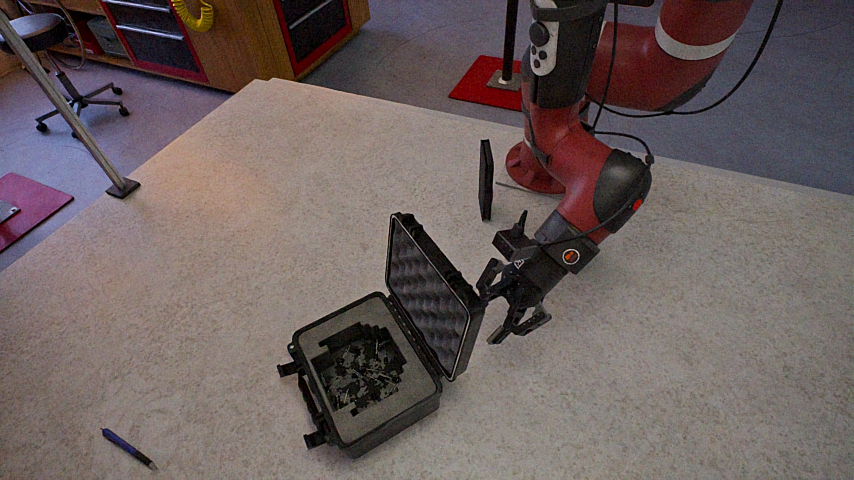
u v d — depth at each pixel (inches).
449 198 42.21
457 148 47.19
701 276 34.54
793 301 32.58
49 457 28.72
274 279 37.15
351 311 31.40
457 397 29.54
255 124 52.81
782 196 39.53
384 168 45.80
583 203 25.32
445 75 120.23
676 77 27.35
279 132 51.37
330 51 127.62
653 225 38.30
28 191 98.09
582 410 28.45
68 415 30.51
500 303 34.14
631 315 32.71
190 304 36.03
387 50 132.13
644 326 32.05
